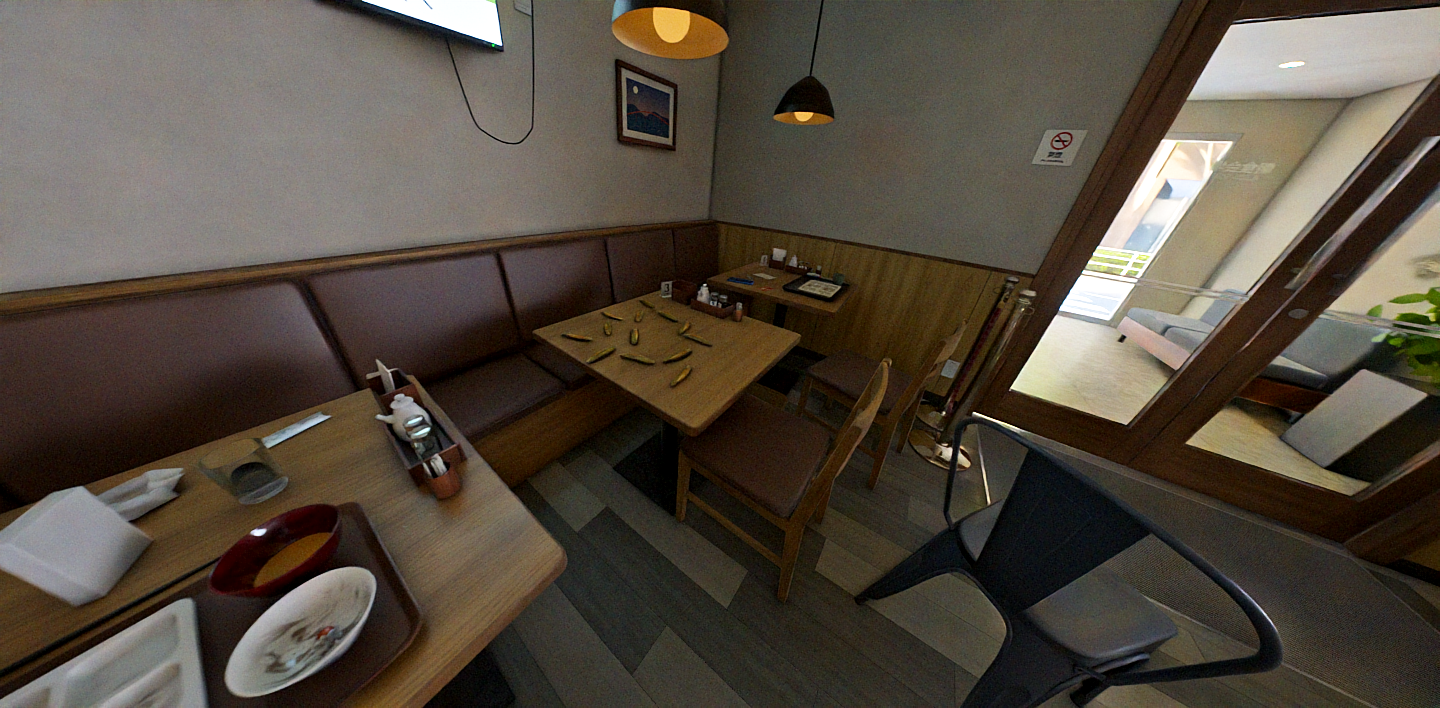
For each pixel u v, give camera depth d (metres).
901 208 1.828
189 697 0.270
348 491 0.503
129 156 0.656
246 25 0.719
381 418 0.552
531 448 1.330
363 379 1.036
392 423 0.569
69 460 0.633
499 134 1.256
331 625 0.336
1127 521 0.434
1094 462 1.643
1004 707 0.643
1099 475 1.558
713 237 2.584
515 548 0.450
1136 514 0.418
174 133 0.691
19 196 0.574
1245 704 0.789
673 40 0.771
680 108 1.998
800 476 0.944
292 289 0.867
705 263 2.557
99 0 0.574
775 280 1.899
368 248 1.050
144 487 0.459
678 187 2.236
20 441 0.587
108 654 0.292
